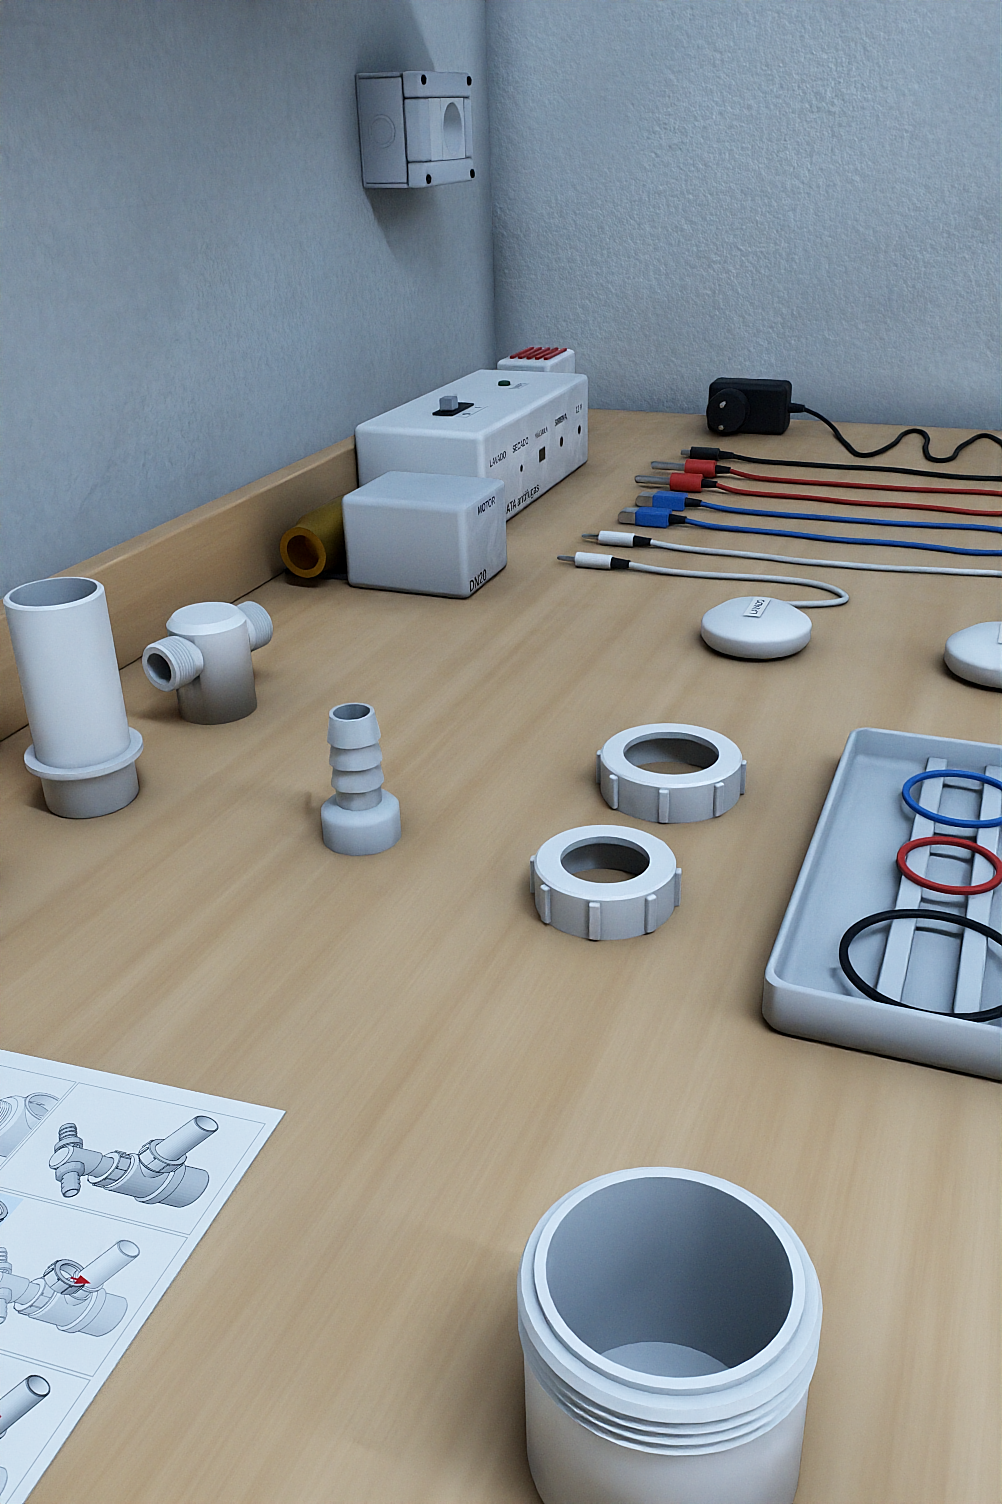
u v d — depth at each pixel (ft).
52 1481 0.924
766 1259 0.895
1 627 2.007
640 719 2.055
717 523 3.014
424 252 3.749
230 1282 1.079
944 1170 1.170
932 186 3.649
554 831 1.742
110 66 2.428
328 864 1.681
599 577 2.688
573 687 2.177
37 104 2.271
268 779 1.903
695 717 2.056
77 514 2.518
